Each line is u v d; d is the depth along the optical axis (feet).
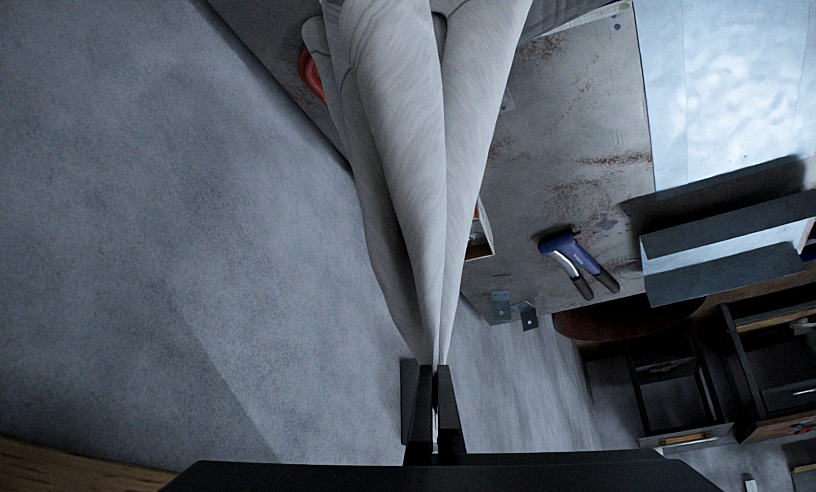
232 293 1.309
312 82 1.626
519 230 2.572
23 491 0.389
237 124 1.523
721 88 1.739
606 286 2.995
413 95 0.562
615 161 2.112
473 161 0.704
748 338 9.841
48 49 0.933
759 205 2.252
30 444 0.411
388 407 1.964
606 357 12.663
